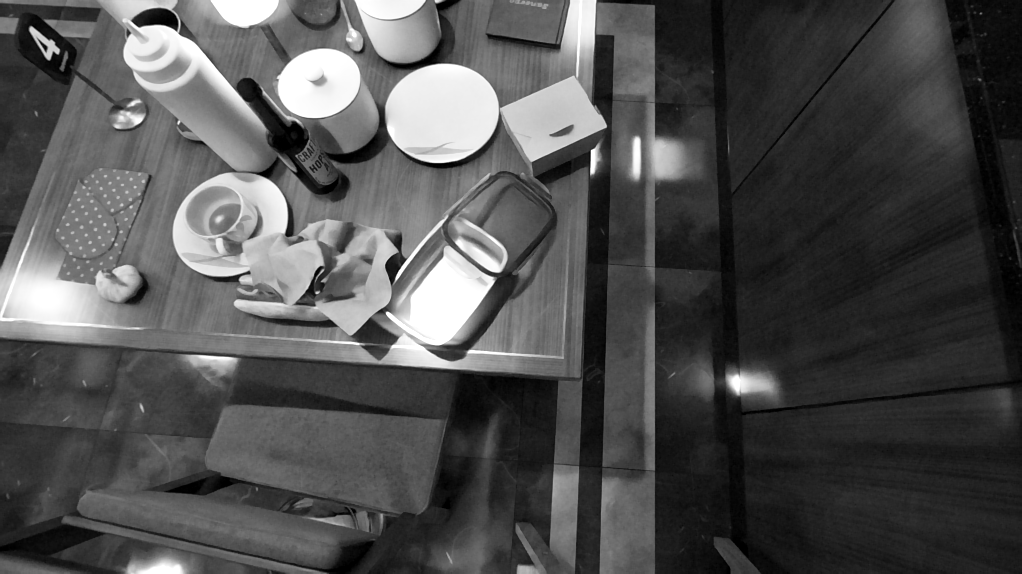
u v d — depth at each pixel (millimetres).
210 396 1450
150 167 815
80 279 758
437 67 848
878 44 863
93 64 872
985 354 618
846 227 920
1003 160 581
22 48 662
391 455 946
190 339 735
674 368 1465
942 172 704
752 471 1241
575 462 1394
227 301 750
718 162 1635
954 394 660
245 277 714
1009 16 639
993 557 590
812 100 1071
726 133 1578
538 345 729
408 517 903
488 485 1378
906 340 752
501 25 876
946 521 659
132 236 781
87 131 834
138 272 749
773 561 1108
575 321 739
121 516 632
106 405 1444
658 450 1402
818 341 987
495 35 872
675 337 1491
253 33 889
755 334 1276
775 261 1193
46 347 1493
